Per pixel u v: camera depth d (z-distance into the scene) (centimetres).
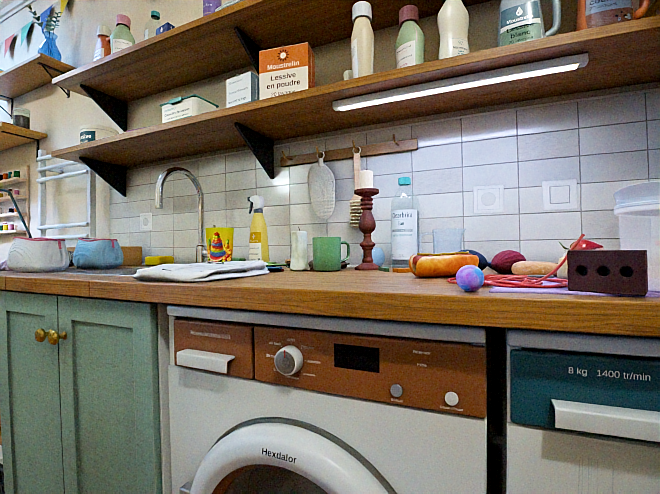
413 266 67.9
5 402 91.8
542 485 42.0
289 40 116.5
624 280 37.5
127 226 161.1
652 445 37.6
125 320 70.3
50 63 170.6
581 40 66.0
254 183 131.0
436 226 103.7
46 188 191.6
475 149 99.2
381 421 50.6
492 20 97.8
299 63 103.8
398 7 100.7
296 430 54.4
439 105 97.4
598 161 86.9
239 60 128.4
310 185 114.6
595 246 54.2
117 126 165.7
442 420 47.1
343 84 86.9
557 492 41.3
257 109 98.6
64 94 184.8
